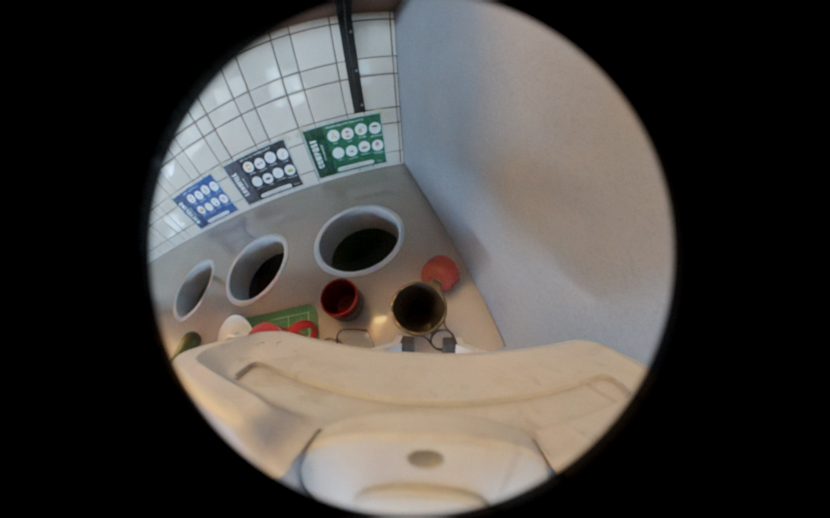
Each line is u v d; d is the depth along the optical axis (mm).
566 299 134
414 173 558
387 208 480
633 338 67
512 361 63
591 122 69
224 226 504
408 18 201
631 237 68
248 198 519
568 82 69
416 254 386
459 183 296
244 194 499
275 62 247
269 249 480
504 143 162
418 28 194
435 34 167
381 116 483
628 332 71
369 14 226
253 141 386
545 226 146
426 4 139
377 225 543
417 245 400
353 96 404
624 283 76
